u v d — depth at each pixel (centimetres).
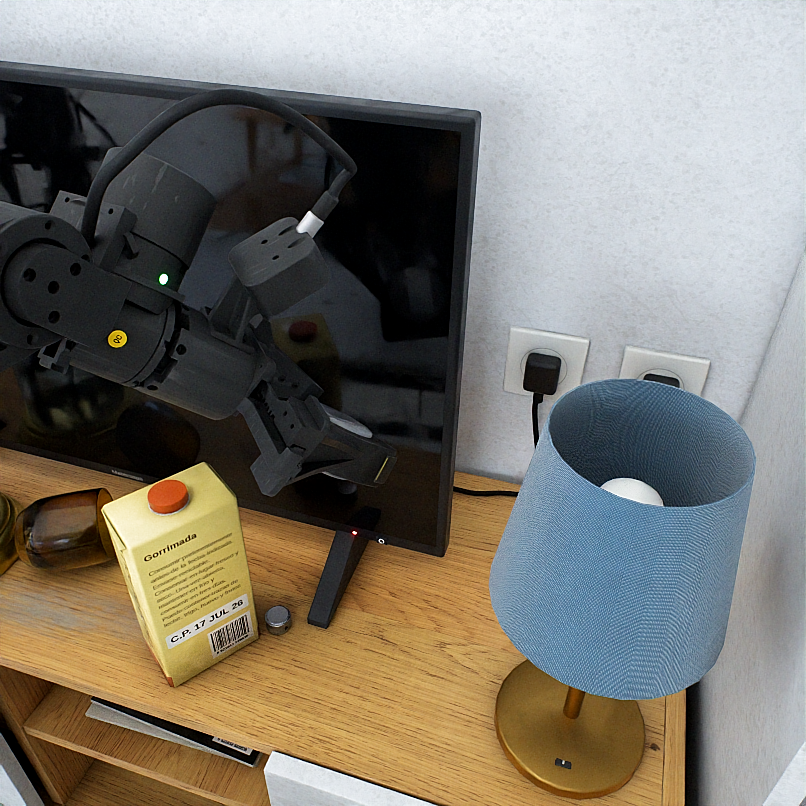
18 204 63.7
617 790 60.3
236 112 52.5
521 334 77.6
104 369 39.1
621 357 76.6
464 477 90.0
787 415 58.4
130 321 38.2
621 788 60.4
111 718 82.4
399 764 61.7
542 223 70.9
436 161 50.1
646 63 60.3
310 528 82.9
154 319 39.3
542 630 47.7
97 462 81.9
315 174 53.4
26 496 86.2
